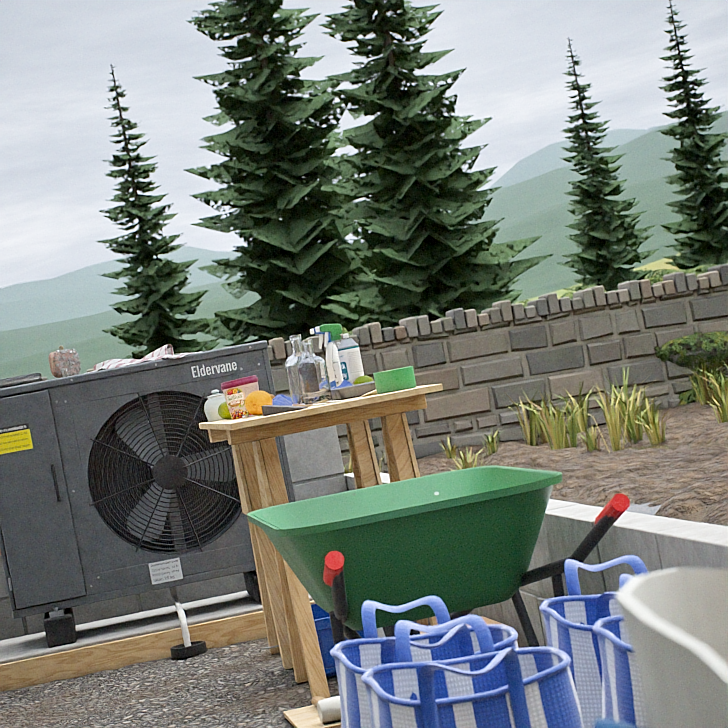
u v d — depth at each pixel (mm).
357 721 3022
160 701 5844
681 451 14154
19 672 6727
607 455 15380
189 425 7330
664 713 1252
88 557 6894
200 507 7328
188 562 6948
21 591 6844
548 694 2715
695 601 1393
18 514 6849
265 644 6687
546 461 16222
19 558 6845
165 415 7317
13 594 6872
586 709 3065
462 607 4025
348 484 7826
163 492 6941
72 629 6831
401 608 3257
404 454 5460
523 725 2701
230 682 5929
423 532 3897
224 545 6970
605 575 4153
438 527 3899
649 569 3817
